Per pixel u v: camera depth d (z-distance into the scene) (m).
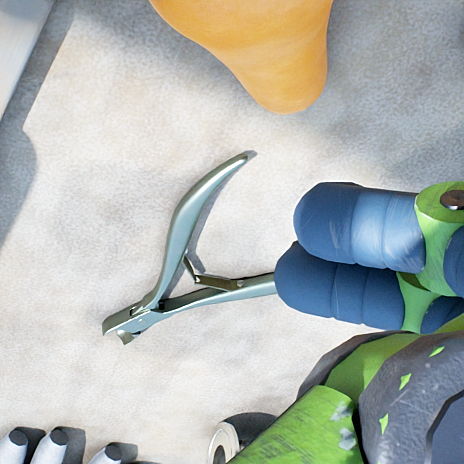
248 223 0.421
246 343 0.494
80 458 0.575
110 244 0.422
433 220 0.142
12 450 0.527
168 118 0.368
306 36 0.281
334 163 0.397
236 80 0.357
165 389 0.521
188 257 0.435
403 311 0.161
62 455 0.537
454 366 0.074
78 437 0.554
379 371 0.078
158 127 0.371
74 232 0.413
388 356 0.081
